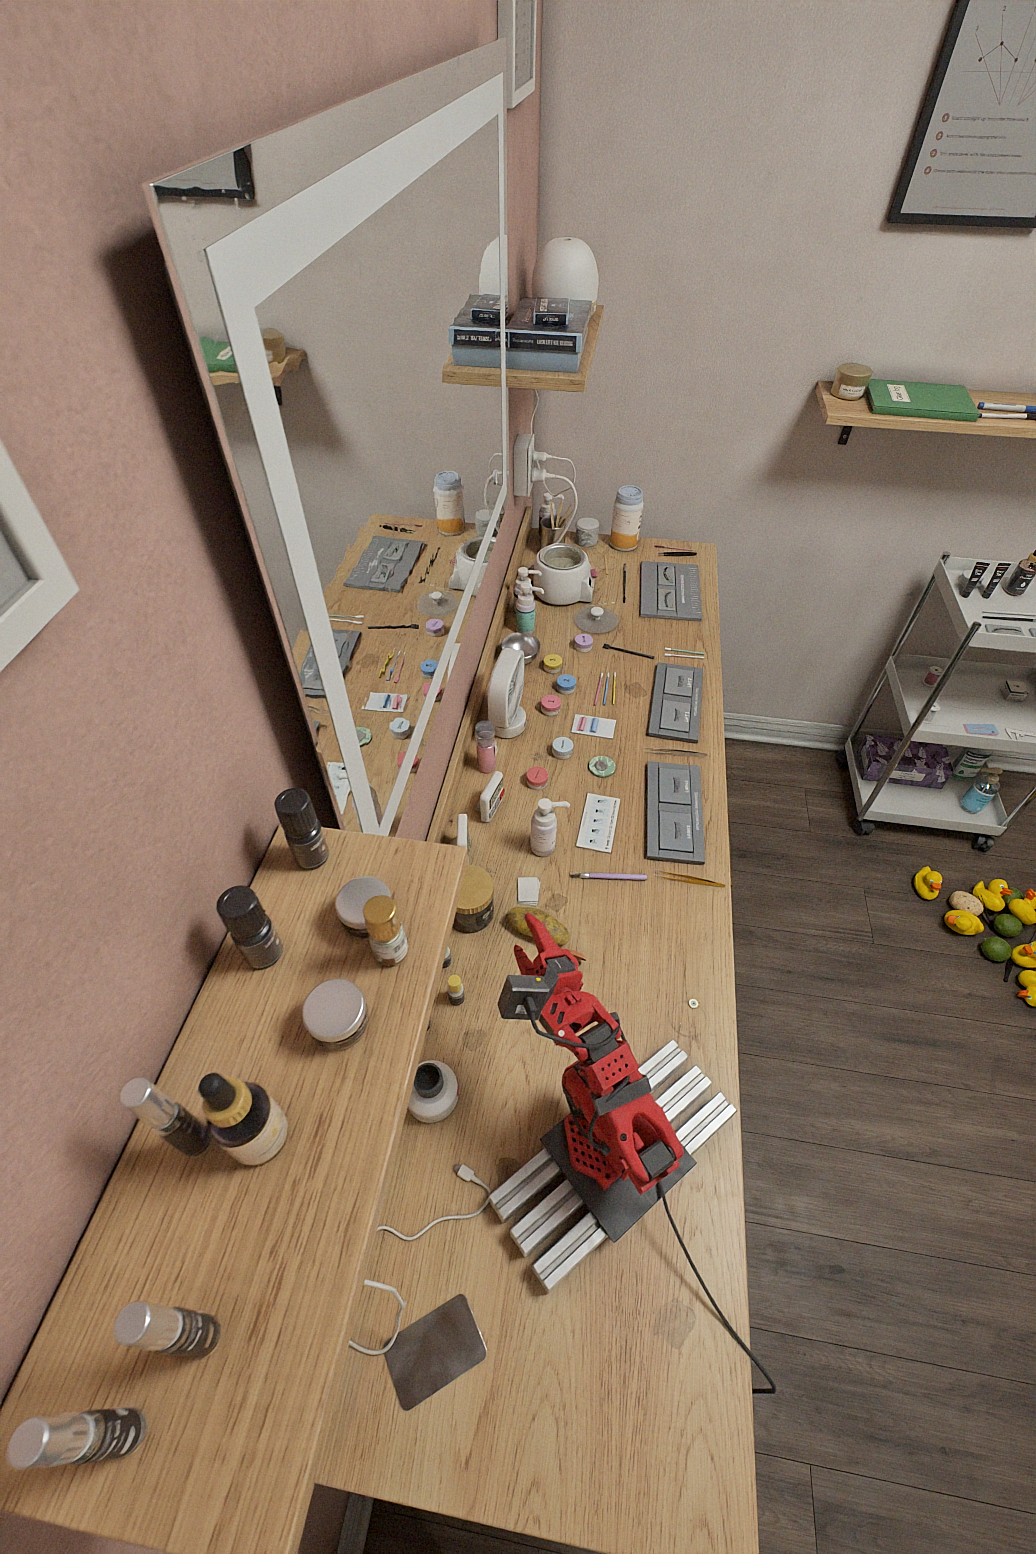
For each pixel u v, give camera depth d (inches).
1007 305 58.51
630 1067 29.14
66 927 14.21
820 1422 52.17
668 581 67.43
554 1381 29.87
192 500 16.62
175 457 15.81
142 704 15.72
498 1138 36.03
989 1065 69.00
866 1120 65.74
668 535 78.51
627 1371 30.08
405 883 21.70
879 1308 56.57
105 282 13.16
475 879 42.64
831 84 50.78
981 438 66.19
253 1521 12.83
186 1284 15.13
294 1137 17.02
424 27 27.77
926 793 87.41
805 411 66.93
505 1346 30.62
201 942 19.49
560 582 63.41
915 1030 71.26
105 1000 15.71
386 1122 17.24
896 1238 59.67
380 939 18.69
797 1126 65.40
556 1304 31.58
